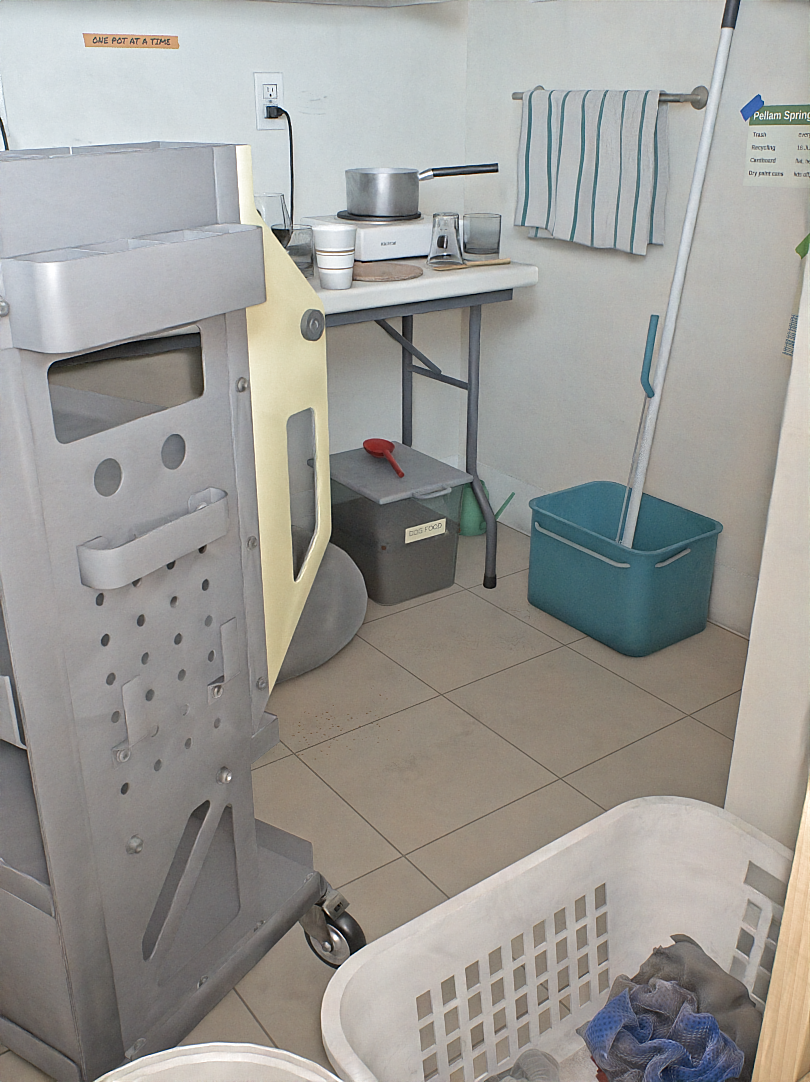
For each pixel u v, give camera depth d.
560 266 2.431
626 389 2.355
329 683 2.057
